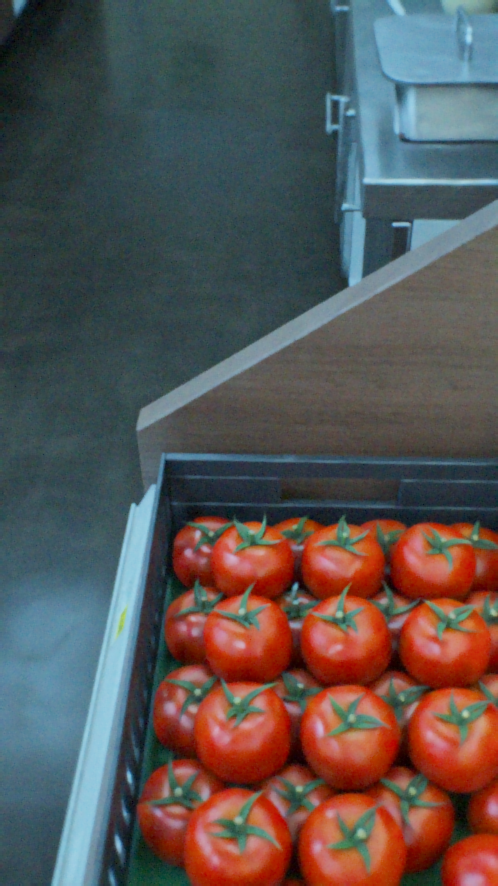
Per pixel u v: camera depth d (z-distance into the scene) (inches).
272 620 27.22
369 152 36.12
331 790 25.26
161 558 31.77
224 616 27.41
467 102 35.38
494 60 35.69
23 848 52.92
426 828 24.30
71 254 99.28
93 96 129.39
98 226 103.47
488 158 35.60
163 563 31.93
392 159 35.66
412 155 35.88
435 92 35.13
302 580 31.20
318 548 29.42
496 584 31.13
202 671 27.76
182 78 133.54
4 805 54.79
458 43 37.03
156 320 90.24
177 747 27.03
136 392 82.33
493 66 35.27
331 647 26.65
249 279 95.23
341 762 24.42
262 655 26.71
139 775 27.07
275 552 29.30
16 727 58.50
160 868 25.51
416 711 25.42
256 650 26.66
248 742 24.51
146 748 28.15
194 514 33.30
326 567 28.96
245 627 27.02
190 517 33.41
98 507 72.22
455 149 36.20
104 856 21.97
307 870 22.67
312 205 106.17
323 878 22.31
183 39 144.75
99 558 68.47
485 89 35.01
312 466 31.57
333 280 94.86
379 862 22.33
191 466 31.79
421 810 24.56
